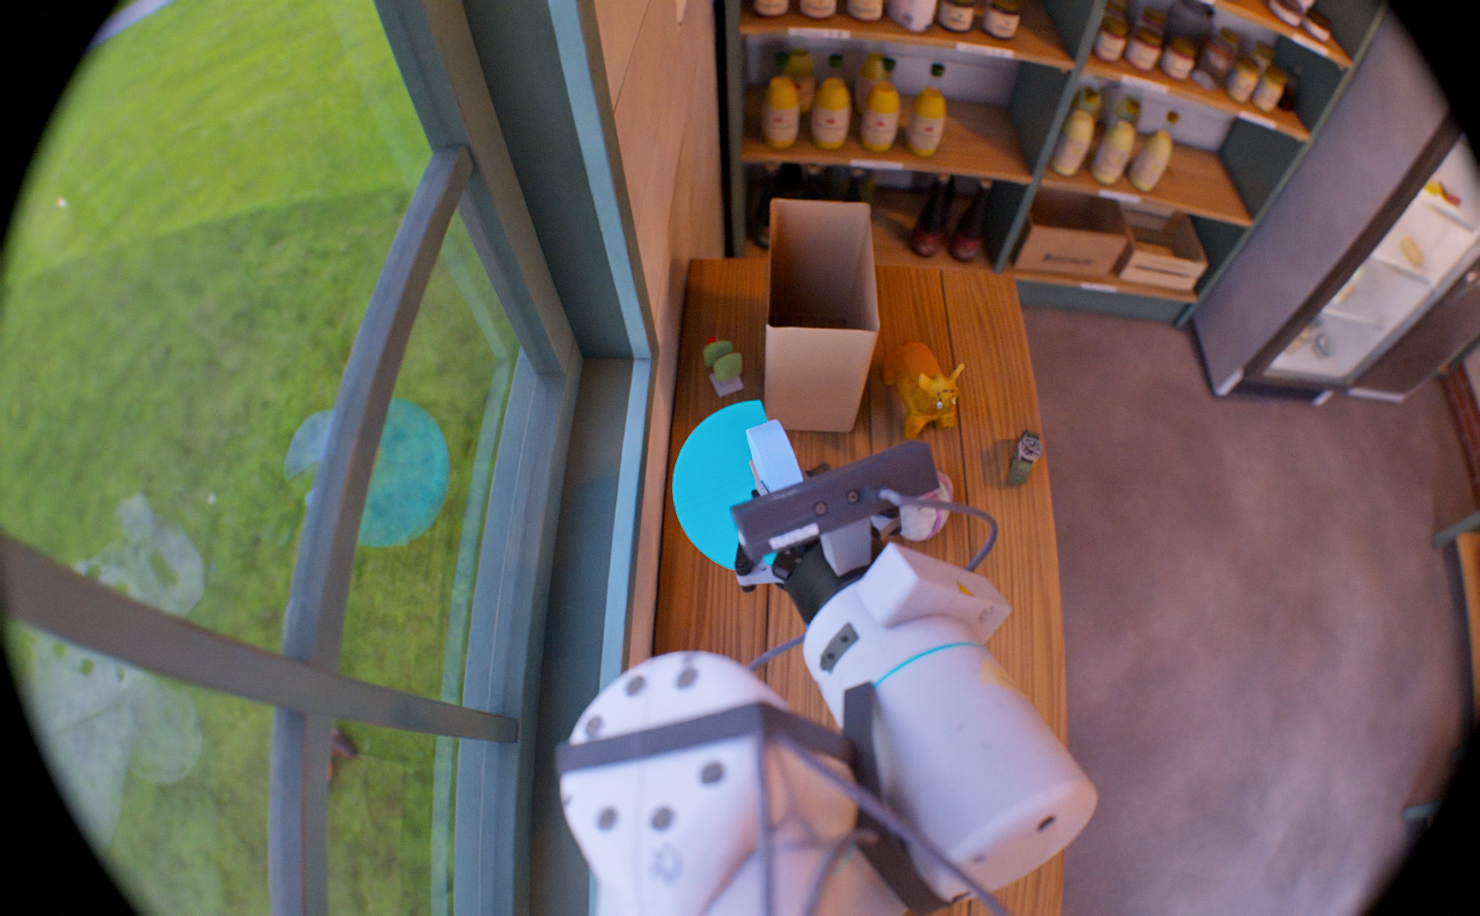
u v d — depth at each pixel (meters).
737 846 0.213
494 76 0.423
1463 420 1.984
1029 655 0.884
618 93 0.562
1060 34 1.346
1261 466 1.972
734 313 1.118
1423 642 1.638
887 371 1.021
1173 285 2.022
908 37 1.308
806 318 1.114
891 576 0.382
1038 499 0.982
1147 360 2.144
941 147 1.697
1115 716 1.654
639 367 0.772
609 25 0.498
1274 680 1.655
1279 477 1.953
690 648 0.896
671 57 0.831
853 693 0.355
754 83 1.810
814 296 1.069
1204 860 1.433
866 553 0.437
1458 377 2.012
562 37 0.397
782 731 0.233
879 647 0.373
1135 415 2.052
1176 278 1.987
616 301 0.678
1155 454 1.993
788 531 0.407
